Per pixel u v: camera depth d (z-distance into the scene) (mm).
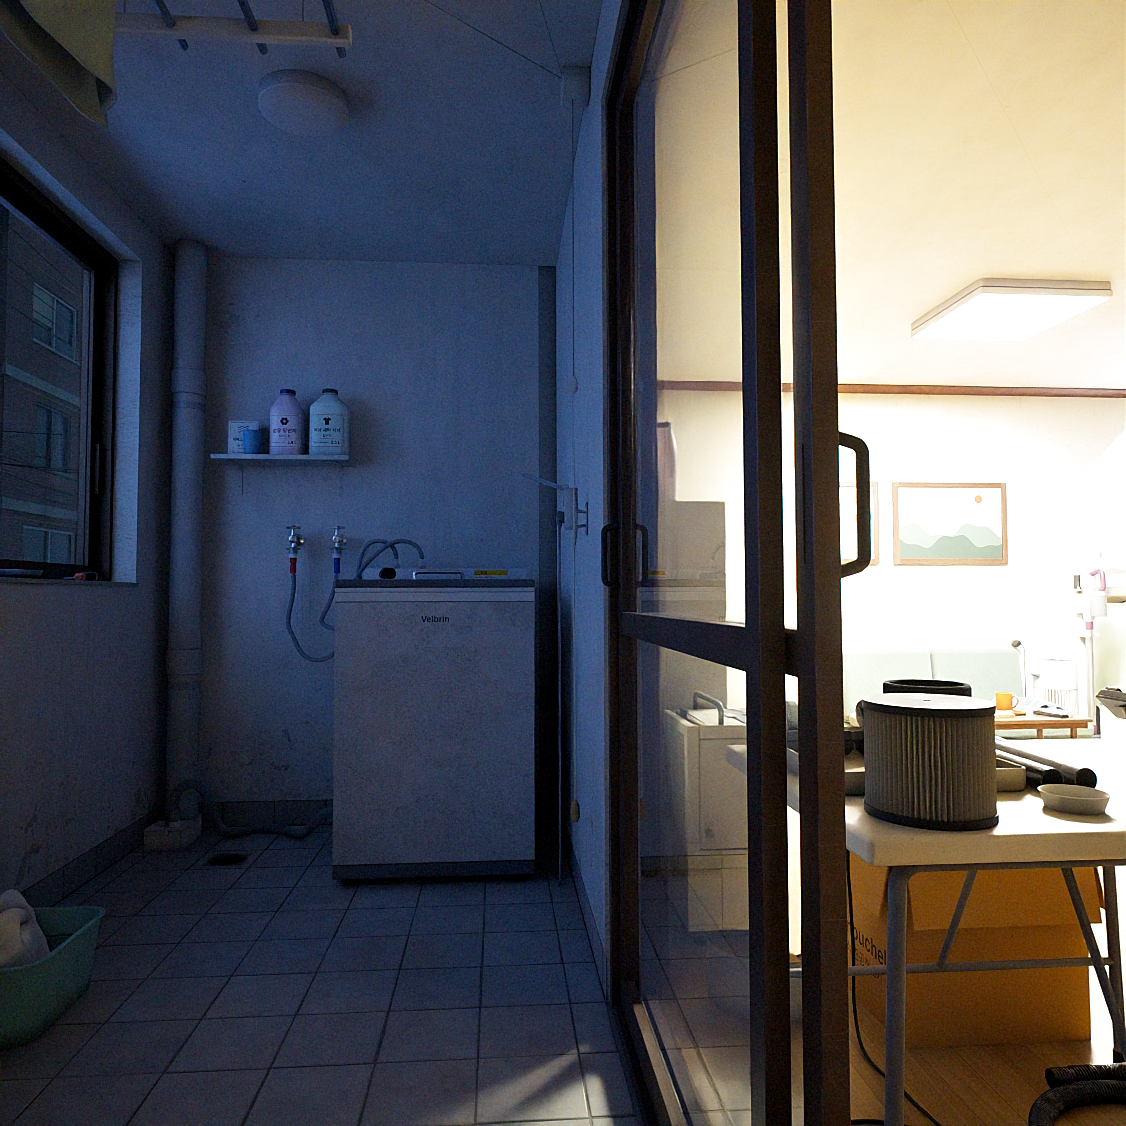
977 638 5359
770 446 847
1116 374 5107
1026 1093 1480
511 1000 1827
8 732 2175
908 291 3706
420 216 2964
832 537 783
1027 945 1654
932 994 1634
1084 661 4947
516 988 1883
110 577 2922
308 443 3302
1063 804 1077
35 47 1254
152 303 3078
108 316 2947
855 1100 1461
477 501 3345
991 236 3141
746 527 881
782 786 833
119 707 2812
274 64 2117
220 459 3128
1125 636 4991
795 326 829
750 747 867
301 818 3236
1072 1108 1422
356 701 2548
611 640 1825
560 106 2301
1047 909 1620
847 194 2810
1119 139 2475
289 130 2304
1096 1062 1578
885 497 5351
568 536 2801
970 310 3756
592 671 2083
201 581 3158
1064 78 2183
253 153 2541
